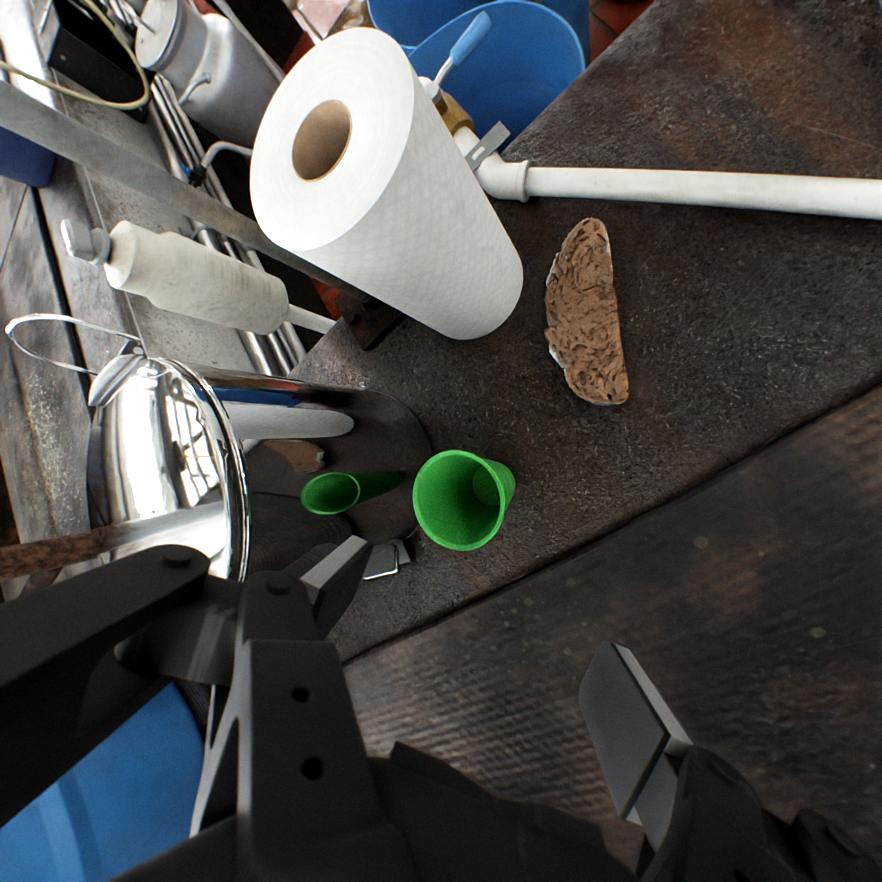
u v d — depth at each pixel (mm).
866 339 255
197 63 1024
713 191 275
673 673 304
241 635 53
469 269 271
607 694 92
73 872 441
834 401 265
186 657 60
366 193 177
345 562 90
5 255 1124
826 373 266
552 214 356
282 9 1390
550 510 367
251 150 1163
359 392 383
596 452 346
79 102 1036
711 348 301
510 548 386
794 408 276
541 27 627
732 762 284
